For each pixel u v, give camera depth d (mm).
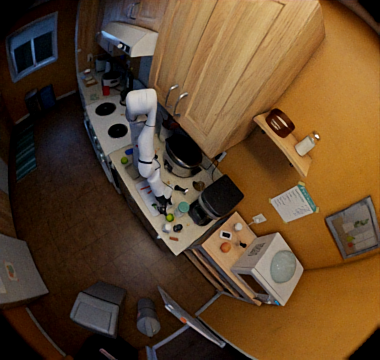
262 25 243
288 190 791
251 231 1192
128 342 859
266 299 782
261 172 900
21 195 1145
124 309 1126
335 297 398
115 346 614
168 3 352
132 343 868
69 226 1362
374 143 295
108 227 1567
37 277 743
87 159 1852
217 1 255
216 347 1076
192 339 1110
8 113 1072
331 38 229
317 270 760
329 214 613
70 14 744
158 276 1485
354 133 373
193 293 1488
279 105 619
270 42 263
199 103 582
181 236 954
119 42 555
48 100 1723
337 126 434
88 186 1694
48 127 1783
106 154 1048
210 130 613
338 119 416
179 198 1081
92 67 1542
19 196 1119
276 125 538
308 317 435
